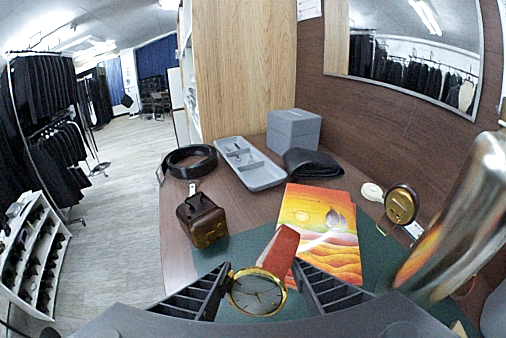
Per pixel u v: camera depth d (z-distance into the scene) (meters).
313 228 0.248
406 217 0.212
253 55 0.495
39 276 0.463
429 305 0.076
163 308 0.055
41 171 0.828
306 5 0.380
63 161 1.011
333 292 0.059
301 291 0.077
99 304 0.658
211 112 0.543
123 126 4.150
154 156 2.432
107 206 1.490
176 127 1.775
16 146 0.632
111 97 4.935
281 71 0.558
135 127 3.897
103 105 4.360
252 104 0.584
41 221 0.701
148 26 2.594
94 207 1.457
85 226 1.209
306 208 0.285
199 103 0.513
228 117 0.575
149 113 5.056
